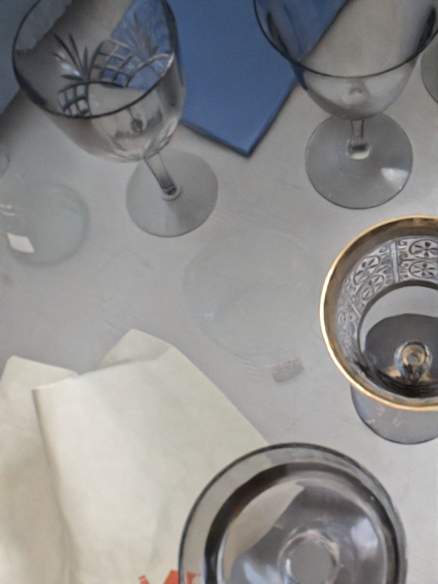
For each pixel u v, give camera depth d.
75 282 0.585
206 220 0.604
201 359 0.571
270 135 0.628
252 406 0.562
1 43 0.573
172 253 0.595
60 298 0.581
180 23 0.642
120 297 0.583
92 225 0.600
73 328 0.575
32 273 0.586
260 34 0.641
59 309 0.579
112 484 0.476
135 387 0.516
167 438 0.512
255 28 0.642
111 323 0.577
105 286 0.585
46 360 0.567
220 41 0.638
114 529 0.474
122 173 0.614
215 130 0.613
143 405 0.511
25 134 0.621
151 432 0.504
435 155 0.627
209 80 0.626
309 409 0.563
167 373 0.554
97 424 0.477
